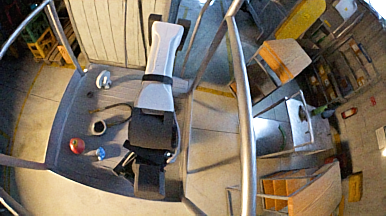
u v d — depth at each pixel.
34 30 0.792
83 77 0.575
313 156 2.198
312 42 2.414
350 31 1.926
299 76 3.235
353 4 1.230
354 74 1.837
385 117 1.102
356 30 1.727
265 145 1.697
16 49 0.898
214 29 2.790
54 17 0.242
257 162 1.776
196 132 1.705
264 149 1.666
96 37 1.194
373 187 0.961
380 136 1.166
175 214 1.215
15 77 0.940
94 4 0.827
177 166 0.562
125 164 0.289
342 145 2.152
